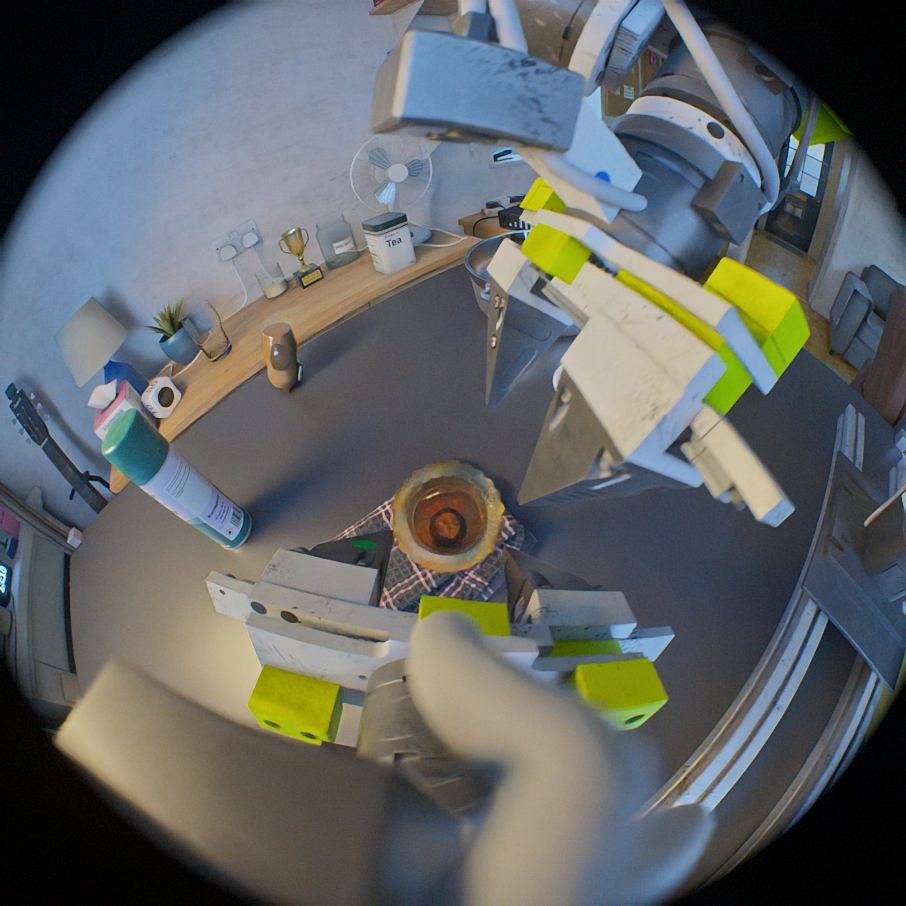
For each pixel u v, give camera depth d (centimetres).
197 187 55.7
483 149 103.0
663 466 7.6
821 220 217.5
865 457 27.8
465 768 5.5
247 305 87.5
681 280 6.3
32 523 27.6
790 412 35.5
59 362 49.3
